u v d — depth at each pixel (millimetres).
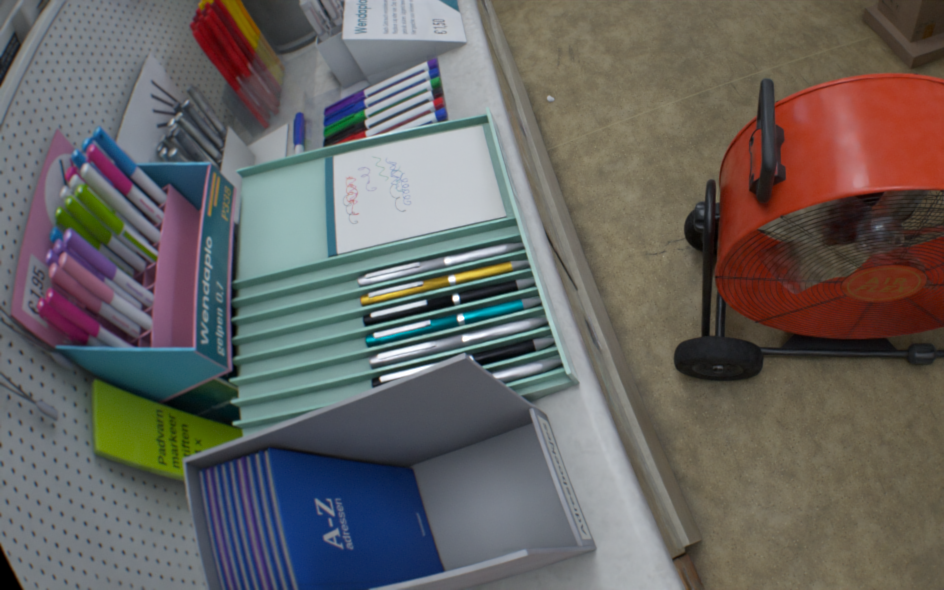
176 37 450
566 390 387
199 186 360
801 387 1384
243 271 364
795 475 1276
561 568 325
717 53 1982
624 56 2008
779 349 1383
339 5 520
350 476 296
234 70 488
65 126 243
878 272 1007
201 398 320
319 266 380
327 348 350
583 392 387
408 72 550
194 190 359
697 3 2134
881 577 1125
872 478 1252
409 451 334
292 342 345
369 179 434
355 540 267
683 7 2127
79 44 261
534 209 476
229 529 219
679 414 1374
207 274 312
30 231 181
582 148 1809
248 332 338
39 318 177
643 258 1598
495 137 474
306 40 621
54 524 119
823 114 901
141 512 224
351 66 546
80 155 246
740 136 1053
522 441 367
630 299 1539
